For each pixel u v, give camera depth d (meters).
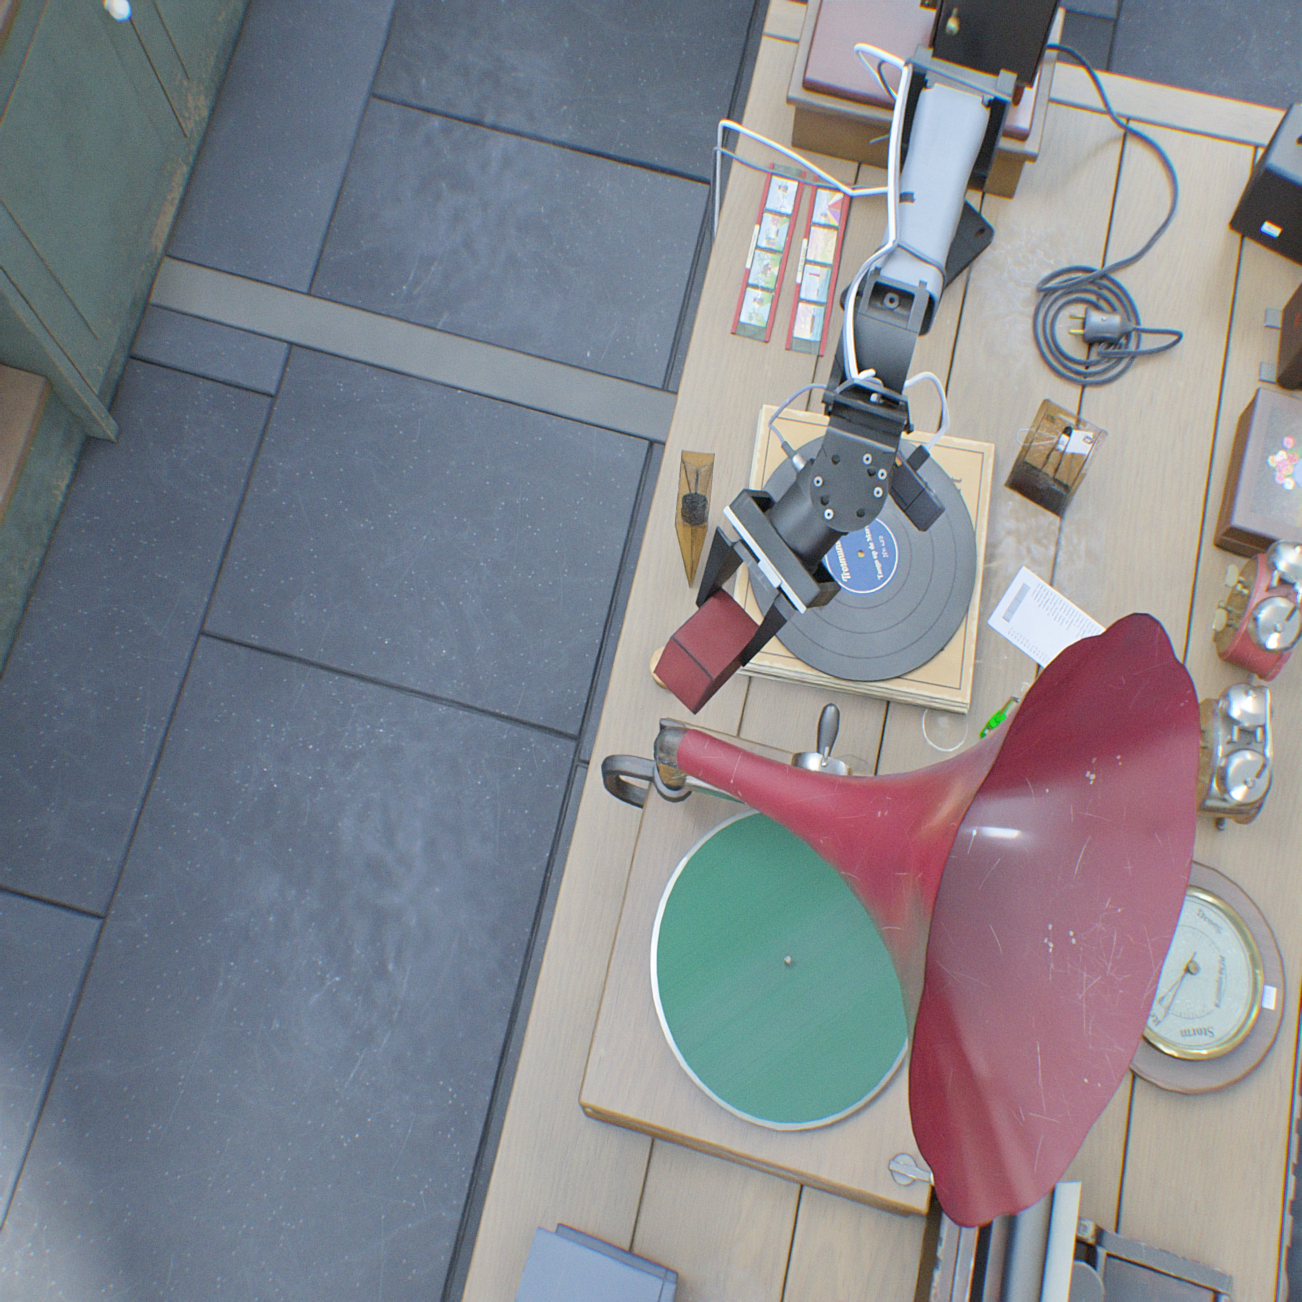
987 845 1.067
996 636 1.517
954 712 1.494
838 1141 1.256
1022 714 0.956
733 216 1.657
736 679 1.507
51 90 2.048
